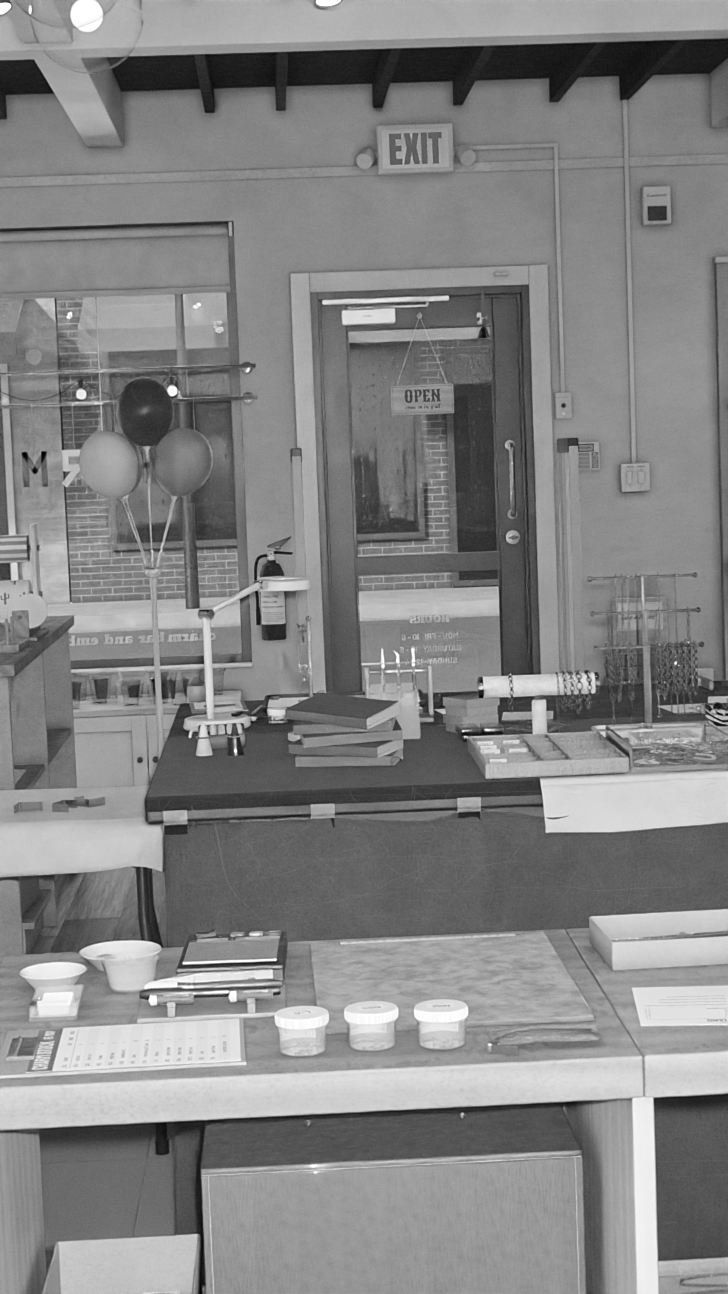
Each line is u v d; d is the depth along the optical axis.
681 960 2.334
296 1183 2.233
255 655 9.403
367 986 2.275
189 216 9.217
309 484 9.330
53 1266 2.433
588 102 9.248
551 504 9.384
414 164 9.196
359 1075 1.991
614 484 9.404
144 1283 2.501
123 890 7.419
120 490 7.650
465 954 2.402
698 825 3.703
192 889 3.672
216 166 9.203
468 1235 2.246
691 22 6.922
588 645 9.464
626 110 9.247
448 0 6.882
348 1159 2.241
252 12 6.858
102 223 9.204
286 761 4.004
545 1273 2.254
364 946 2.459
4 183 9.164
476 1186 2.242
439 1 6.881
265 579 4.653
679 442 9.400
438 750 4.074
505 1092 1.999
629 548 9.433
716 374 9.380
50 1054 2.069
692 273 9.335
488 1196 2.243
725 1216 3.752
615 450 9.391
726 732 3.971
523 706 4.698
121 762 8.876
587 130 9.259
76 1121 1.983
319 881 3.675
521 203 9.275
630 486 9.369
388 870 3.695
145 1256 2.498
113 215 9.203
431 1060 2.013
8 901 5.985
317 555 9.359
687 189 9.301
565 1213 2.249
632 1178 2.033
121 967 2.403
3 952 5.998
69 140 9.166
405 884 3.699
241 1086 1.987
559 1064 1.999
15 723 6.822
